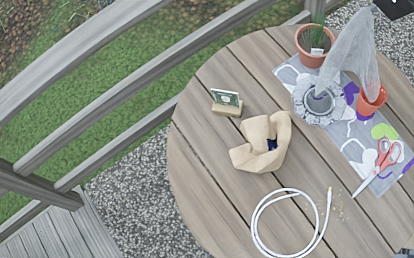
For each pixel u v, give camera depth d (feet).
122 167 6.393
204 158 3.098
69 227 6.094
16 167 4.253
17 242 6.108
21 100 3.235
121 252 5.804
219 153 3.095
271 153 2.678
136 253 5.766
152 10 3.450
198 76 3.407
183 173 3.075
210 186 2.999
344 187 2.820
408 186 2.709
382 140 2.867
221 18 4.604
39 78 3.295
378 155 2.859
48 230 6.125
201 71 3.422
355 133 2.967
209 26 4.581
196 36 4.550
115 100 4.520
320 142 2.993
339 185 2.829
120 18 3.399
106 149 5.450
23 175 4.424
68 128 4.339
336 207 2.765
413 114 2.937
